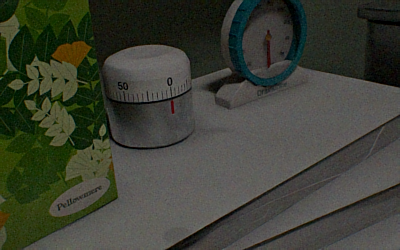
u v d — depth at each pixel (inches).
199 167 12.29
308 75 17.61
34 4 8.77
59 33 9.24
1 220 9.19
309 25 26.01
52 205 9.93
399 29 18.86
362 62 30.34
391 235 9.23
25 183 9.39
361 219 9.33
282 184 10.00
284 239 8.46
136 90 12.75
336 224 9.02
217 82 18.41
